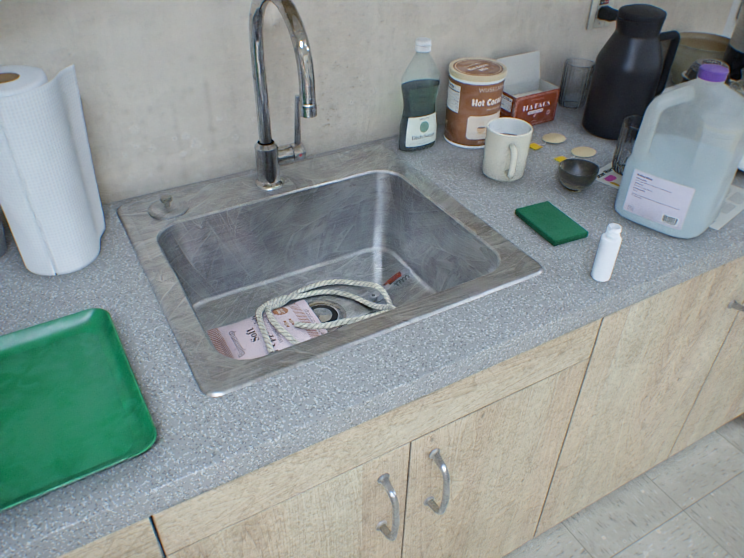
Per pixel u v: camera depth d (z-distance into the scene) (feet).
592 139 4.390
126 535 2.391
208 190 3.742
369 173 3.960
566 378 3.530
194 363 2.597
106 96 3.315
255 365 2.599
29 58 3.045
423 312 2.872
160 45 3.312
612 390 3.938
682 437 5.161
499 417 3.382
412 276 4.029
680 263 3.225
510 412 3.414
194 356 2.629
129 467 2.208
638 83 4.117
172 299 2.932
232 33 3.465
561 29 4.650
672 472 5.739
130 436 2.298
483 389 3.137
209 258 3.681
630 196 3.456
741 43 4.374
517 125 3.890
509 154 3.751
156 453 2.256
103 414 2.378
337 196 3.923
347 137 4.217
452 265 3.660
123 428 2.327
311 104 2.926
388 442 2.962
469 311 2.902
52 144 2.765
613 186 3.853
